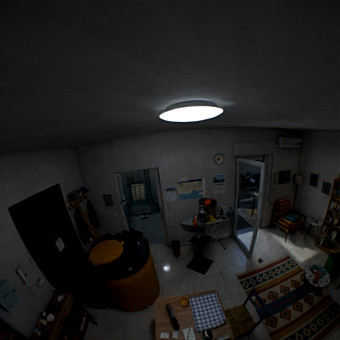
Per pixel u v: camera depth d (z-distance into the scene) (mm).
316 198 2532
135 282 1613
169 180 2947
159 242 3641
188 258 2960
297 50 193
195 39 224
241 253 2809
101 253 1649
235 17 146
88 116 737
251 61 298
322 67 218
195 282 2294
